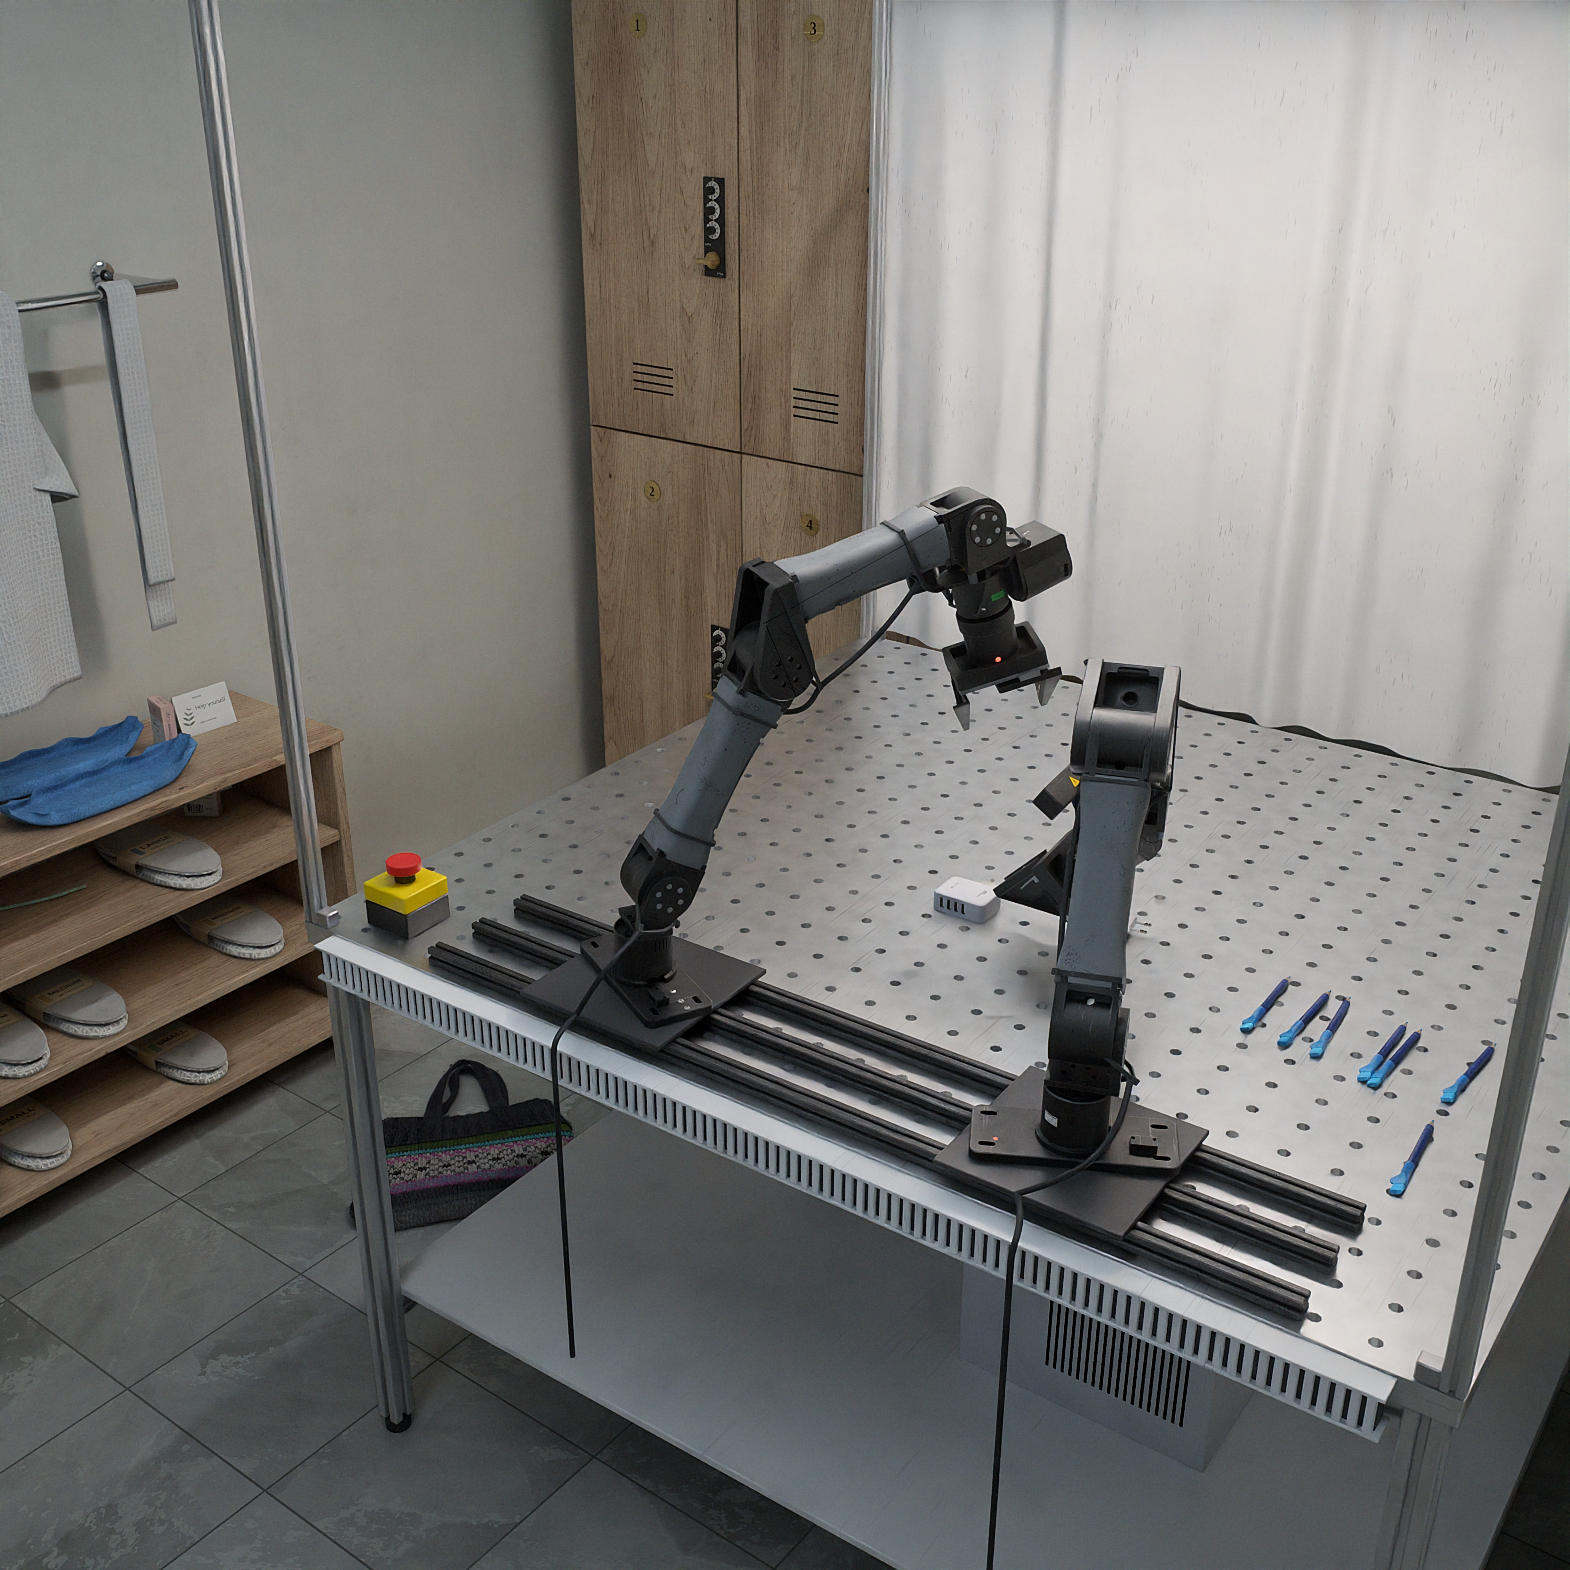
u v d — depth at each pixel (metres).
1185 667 2.664
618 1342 2.205
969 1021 1.858
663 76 3.124
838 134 2.947
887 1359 2.178
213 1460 2.330
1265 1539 1.927
